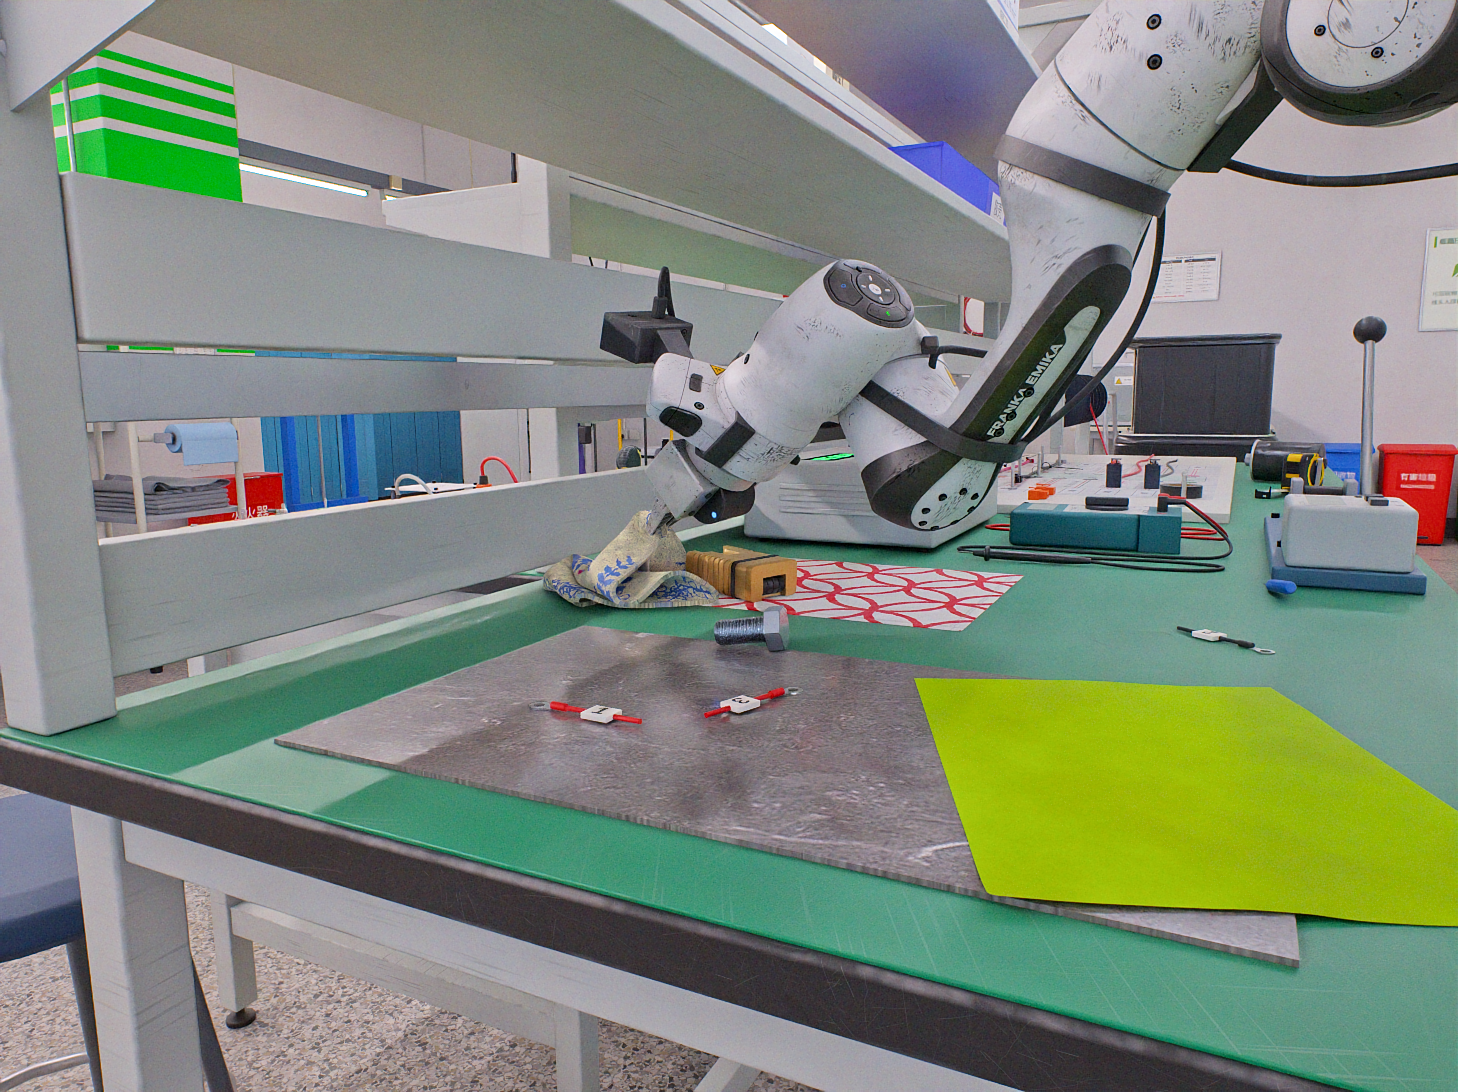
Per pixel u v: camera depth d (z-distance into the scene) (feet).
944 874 1.229
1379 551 2.888
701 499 2.651
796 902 1.184
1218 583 3.061
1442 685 2.004
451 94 2.378
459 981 4.368
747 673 2.111
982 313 24.571
